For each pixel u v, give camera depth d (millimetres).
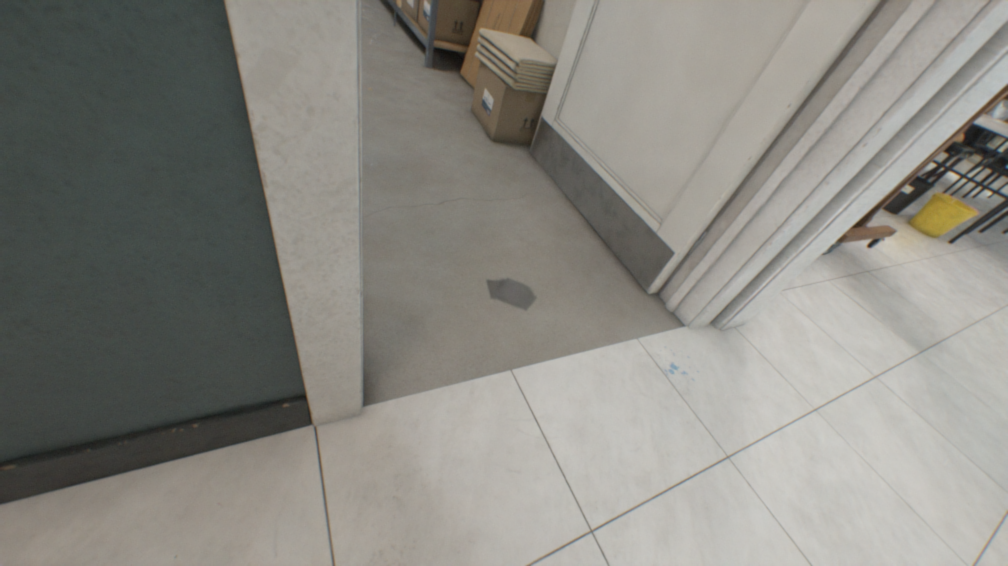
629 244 1380
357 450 727
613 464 852
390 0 2862
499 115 1804
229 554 576
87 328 420
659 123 1223
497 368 948
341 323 555
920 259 2424
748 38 961
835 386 1270
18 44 255
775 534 842
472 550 665
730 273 1115
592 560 706
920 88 744
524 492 758
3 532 529
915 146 857
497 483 756
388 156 1515
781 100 902
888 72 773
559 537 718
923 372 1483
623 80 1334
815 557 830
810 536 862
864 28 800
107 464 576
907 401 1322
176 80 301
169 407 560
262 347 549
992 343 1841
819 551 842
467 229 1319
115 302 412
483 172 1638
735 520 839
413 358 902
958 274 2419
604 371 1037
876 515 951
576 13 1488
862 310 1709
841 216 986
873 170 900
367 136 1581
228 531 594
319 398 670
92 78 281
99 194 335
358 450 728
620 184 1397
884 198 1955
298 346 553
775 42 909
